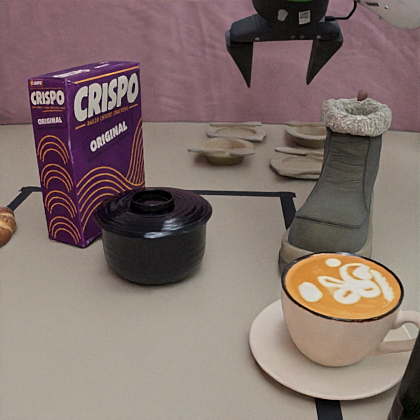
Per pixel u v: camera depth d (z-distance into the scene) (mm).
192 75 1132
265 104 1147
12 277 520
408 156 949
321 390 348
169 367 395
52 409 343
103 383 374
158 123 1167
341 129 549
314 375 372
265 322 431
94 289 503
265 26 604
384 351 365
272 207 703
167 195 525
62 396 357
